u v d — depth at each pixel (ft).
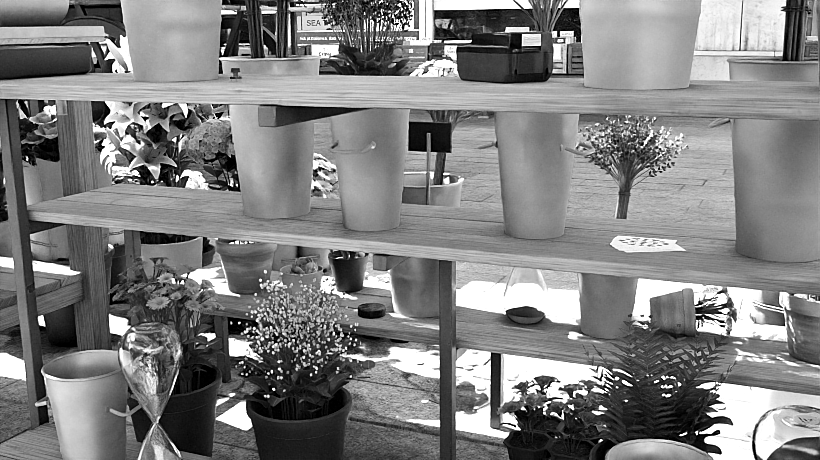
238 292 6.590
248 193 5.149
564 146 4.473
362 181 4.721
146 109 7.542
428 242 4.539
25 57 4.508
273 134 4.997
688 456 3.834
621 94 3.018
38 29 6.432
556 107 3.074
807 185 3.972
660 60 3.200
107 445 4.811
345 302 6.363
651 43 3.179
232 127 5.122
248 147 5.048
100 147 8.308
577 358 5.319
